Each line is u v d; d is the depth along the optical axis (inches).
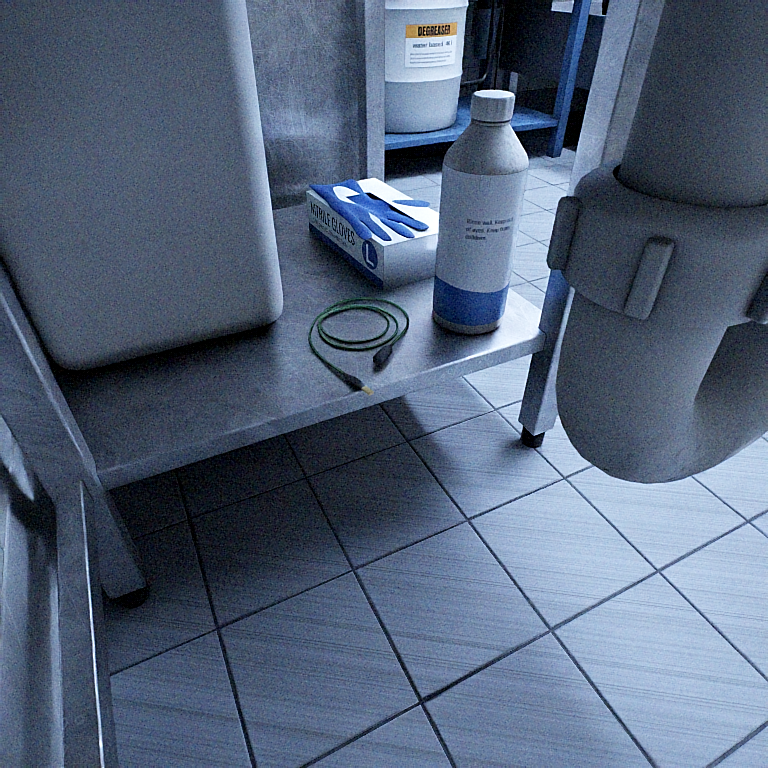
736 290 5.21
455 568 23.75
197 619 21.95
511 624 21.76
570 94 67.59
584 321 6.49
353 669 20.40
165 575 23.53
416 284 29.10
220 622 21.86
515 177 20.82
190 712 19.25
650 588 22.98
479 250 22.40
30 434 15.84
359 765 17.99
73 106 17.08
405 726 18.89
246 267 22.77
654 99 5.06
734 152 4.80
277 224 35.67
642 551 24.41
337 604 22.45
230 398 21.61
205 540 24.92
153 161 18.96
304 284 29.12
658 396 6.40
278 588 23.02
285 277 29.76
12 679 13.11
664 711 19.25
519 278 45.13
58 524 16.12
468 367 24.07
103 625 14.66
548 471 28.21
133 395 21.77
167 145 18.88
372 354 23.98
